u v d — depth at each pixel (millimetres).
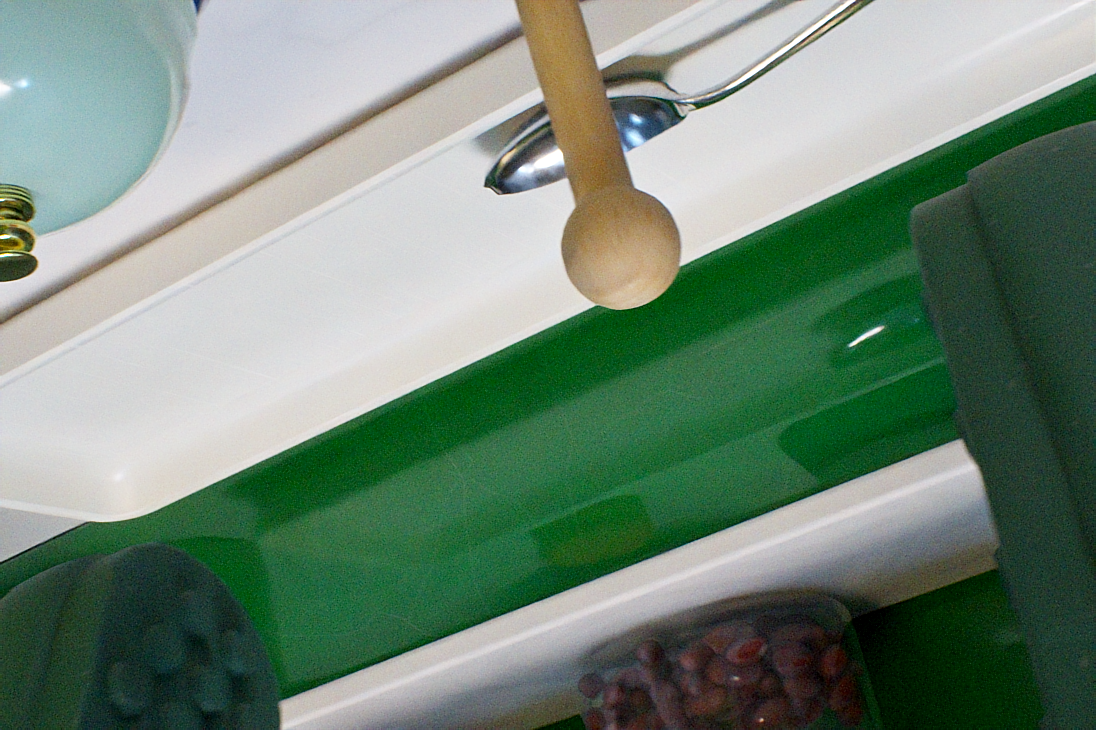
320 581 481
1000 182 81
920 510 417
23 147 244
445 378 472
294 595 485
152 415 455
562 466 448
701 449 429
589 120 178
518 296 427
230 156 350
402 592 467
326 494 486
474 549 457
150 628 99
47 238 363
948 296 78
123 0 246
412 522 469
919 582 502
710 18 337
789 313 423
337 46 322
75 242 367
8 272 251
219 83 324
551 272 422
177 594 103
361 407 449
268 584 490
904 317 408
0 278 253
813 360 418
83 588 98
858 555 447
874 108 385
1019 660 519
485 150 365
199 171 352
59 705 92
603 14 318
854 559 450
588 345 451
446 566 461
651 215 172
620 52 313
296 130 346
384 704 478
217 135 341
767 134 390
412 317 435
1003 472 70
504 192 362
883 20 354
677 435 433
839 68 369
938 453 395
